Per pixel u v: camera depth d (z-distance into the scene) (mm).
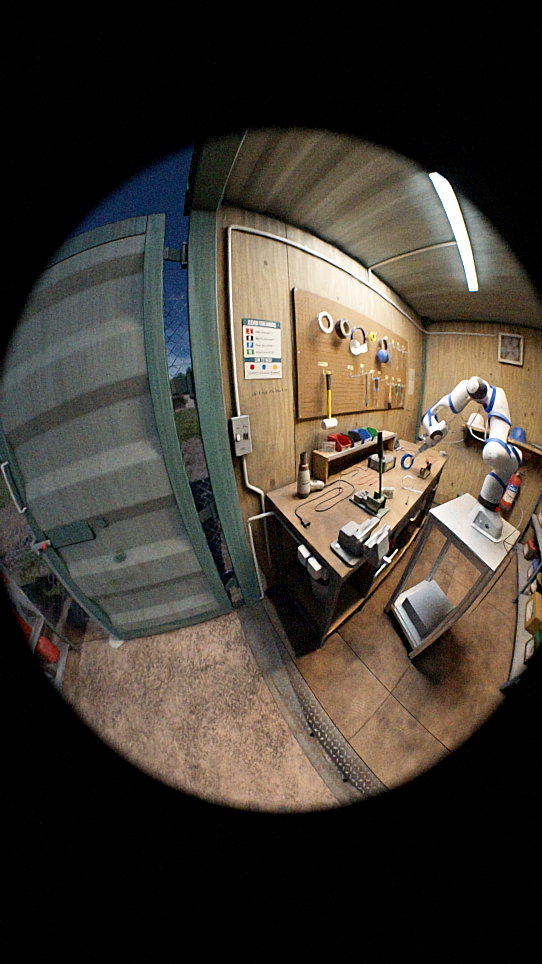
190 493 788
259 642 1004
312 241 674
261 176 285
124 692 485
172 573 864
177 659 819
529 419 784
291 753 397
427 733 294
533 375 628
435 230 375
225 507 892
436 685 510
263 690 723
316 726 520
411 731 348
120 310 415
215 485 828
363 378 1202
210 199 313
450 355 1481
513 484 998
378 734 404
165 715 473
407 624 849
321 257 728
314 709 608
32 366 234
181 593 973
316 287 802
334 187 329
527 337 557
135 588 770
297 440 1064
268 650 954
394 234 527
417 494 910
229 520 928
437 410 859
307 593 1164
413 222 389
